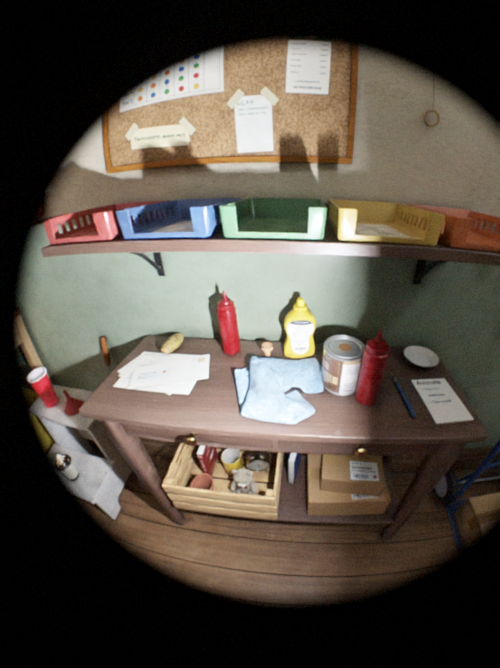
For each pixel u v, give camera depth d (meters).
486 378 0.911
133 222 0.500
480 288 0.732
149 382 0.650
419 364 0.738
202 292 0.788
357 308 0.789
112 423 0.601
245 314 0.820
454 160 0.567
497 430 1.071
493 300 0.749
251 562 0.871
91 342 0.919
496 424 1.049
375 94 0.510
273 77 0.494
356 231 0.496
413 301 0.767
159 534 0.927
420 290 0.748
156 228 0.527
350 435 0.534
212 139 0.566
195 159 0.585
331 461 0.872
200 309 0.819
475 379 0.915
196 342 0.832
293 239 0.431
